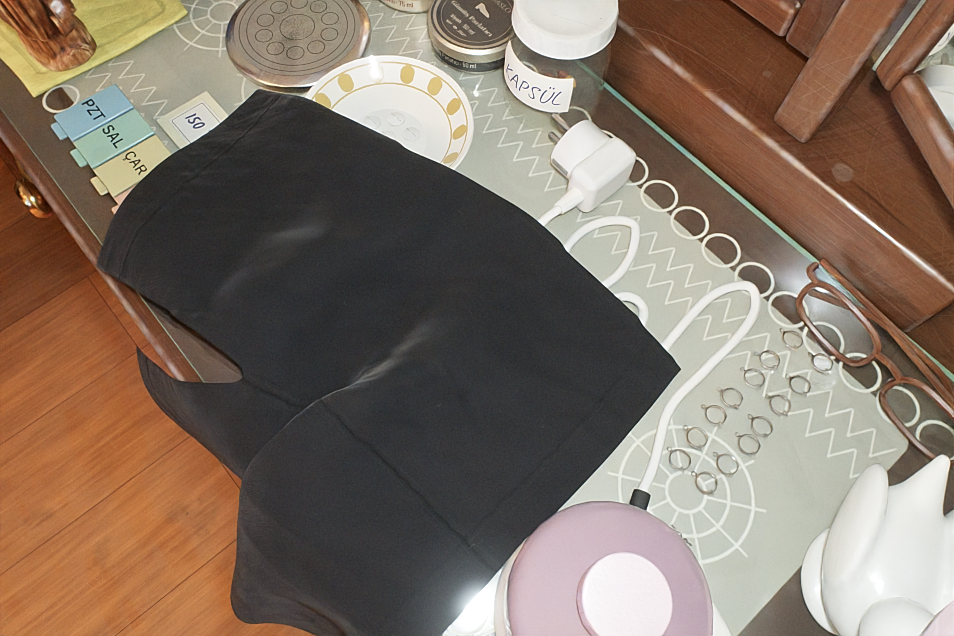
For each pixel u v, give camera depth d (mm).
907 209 412
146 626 1058
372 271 424
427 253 434
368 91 494
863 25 353
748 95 446
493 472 388
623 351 418
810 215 441
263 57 505
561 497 384
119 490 1139
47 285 1288
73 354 1233
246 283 405
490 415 401
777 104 443
